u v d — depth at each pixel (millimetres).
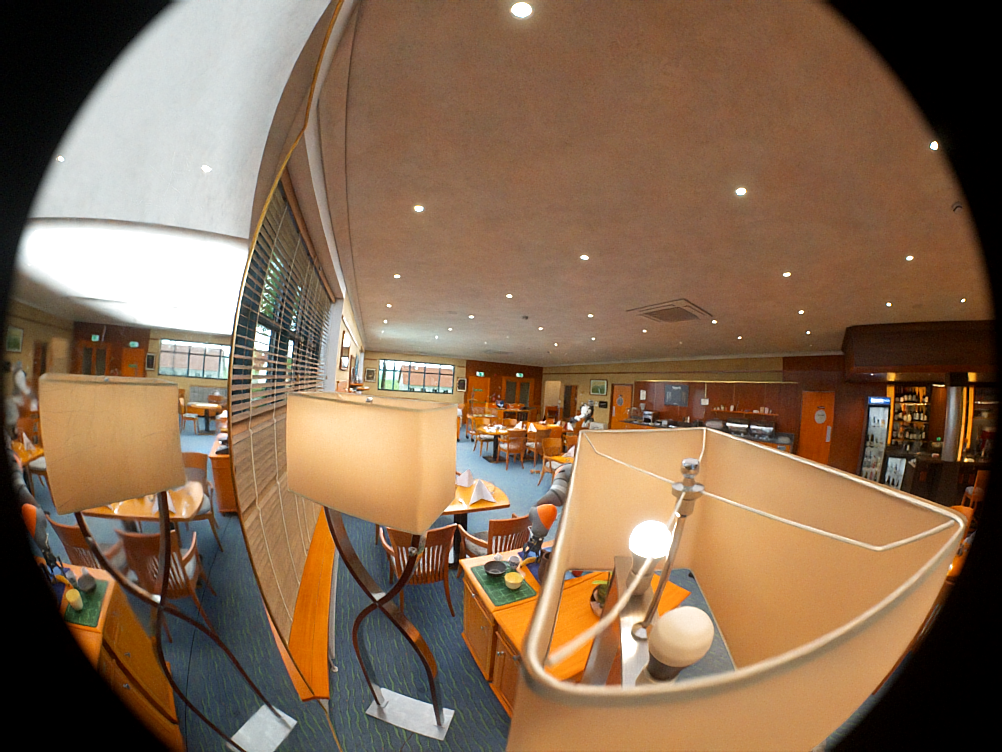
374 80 609
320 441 645
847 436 2785
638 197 1314
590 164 1126
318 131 743
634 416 8823
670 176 1062
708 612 1379
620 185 1246
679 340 5145
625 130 845
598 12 310
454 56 549
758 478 241
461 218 1772
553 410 14163
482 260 2490
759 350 4814
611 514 470
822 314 1993
